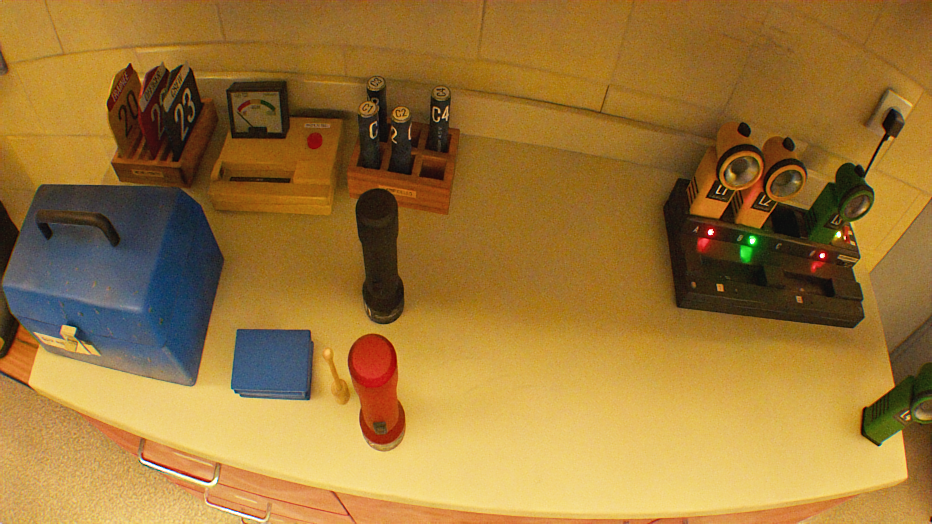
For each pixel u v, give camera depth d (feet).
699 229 2.287
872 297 2.433
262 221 2.293
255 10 2.177
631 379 2.085
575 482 1.863
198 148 2.378
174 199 1.716
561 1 2.069
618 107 2.476
